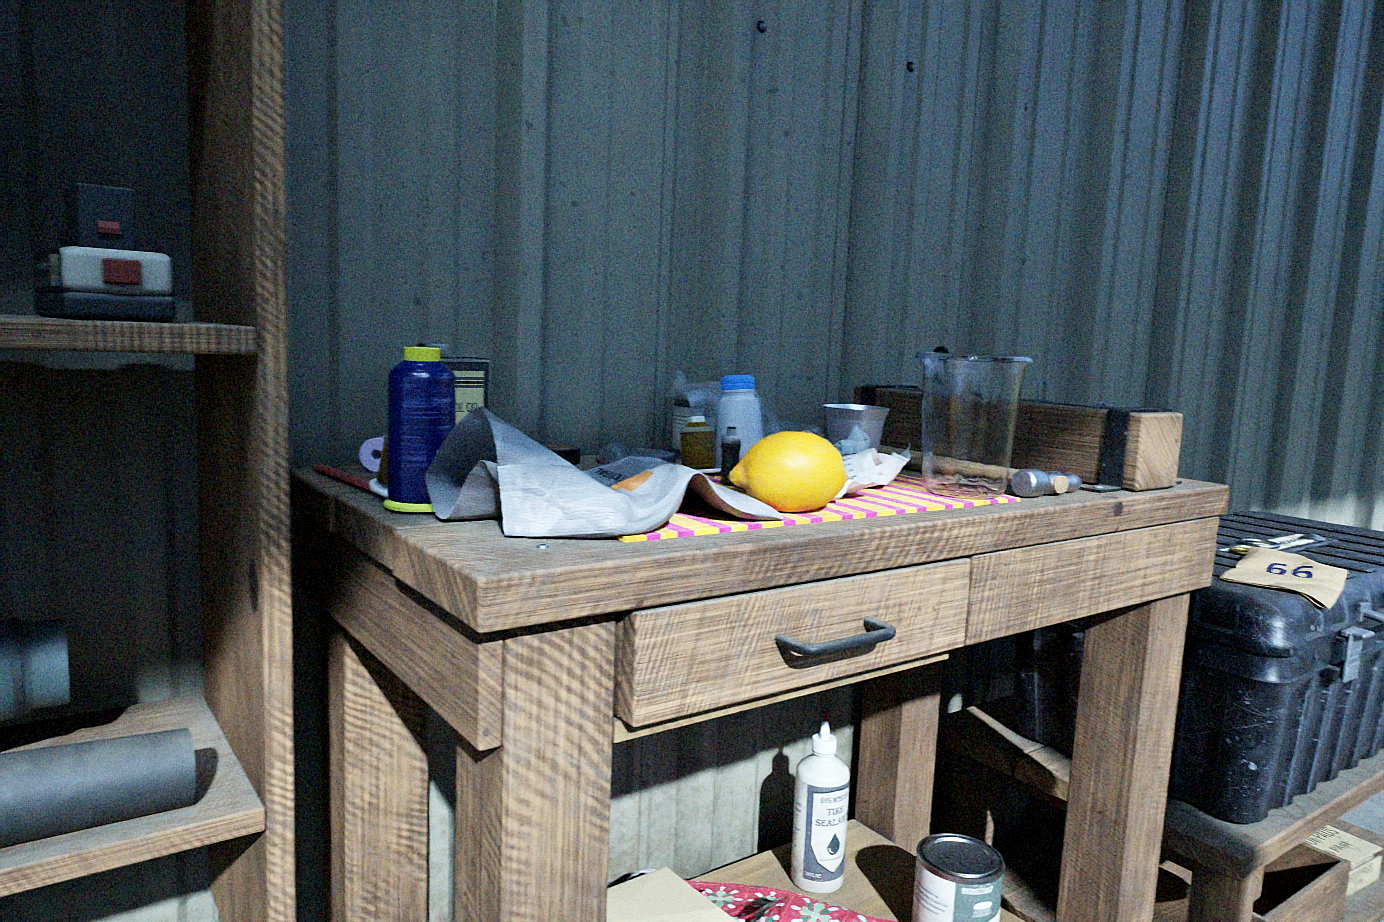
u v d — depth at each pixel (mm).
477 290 1144
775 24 1349
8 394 886
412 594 738
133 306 709
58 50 879
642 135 1248
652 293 1284
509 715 656
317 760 1106
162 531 976
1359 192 2529
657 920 1045
